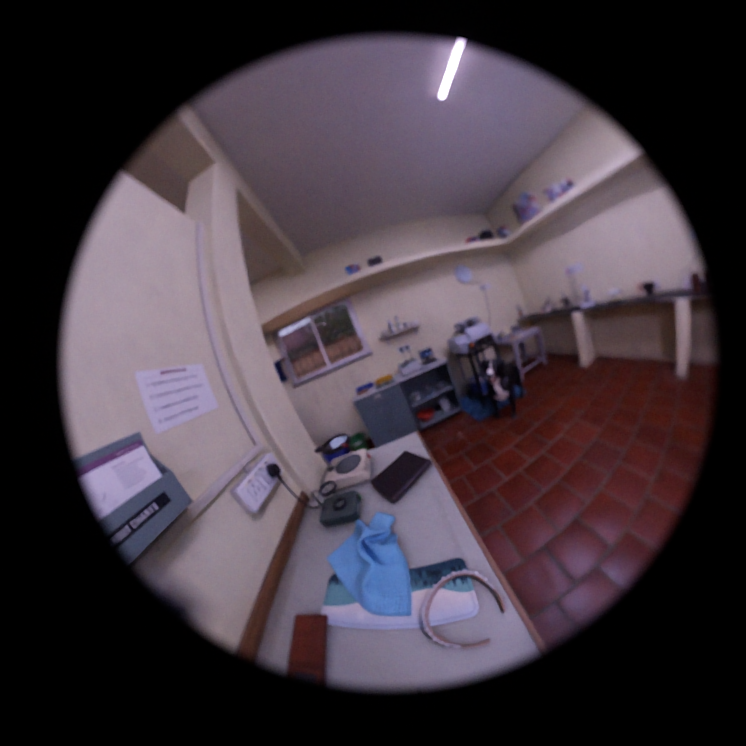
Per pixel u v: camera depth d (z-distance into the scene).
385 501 0.446
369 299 2.267
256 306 2.082
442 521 0.314
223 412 0.370
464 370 2.508
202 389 0.319
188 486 0.172
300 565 0.249
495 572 0.148
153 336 0.191
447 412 2.146
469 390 2.550
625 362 0.981
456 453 1.465
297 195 1.081
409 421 2.006
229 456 0.324
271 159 0.609
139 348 0.151
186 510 0.134
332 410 2.347
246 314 0.584
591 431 0.779
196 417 0.272
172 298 0.254
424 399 2.067
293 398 2.270
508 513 0.687
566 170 0.696
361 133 0.664
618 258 0.757
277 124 0.369
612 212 0.553
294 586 0.184
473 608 0.099
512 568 0.377
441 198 1.782
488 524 0.688
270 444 0.507
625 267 0.720
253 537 0.240
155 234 0.160
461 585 0.149
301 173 0.865
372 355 2.340
